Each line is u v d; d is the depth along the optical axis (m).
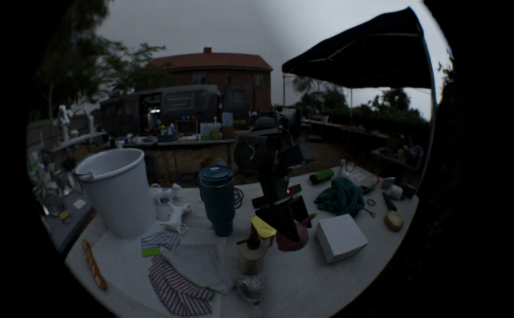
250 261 0.217
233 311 0.108
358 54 2.087
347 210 0.374
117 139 1.746
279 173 0.254
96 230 0.184
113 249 0.165
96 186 0.180
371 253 0.173
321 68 2.805
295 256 0.275
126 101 5.285
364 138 3.478
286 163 0.223
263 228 0.334
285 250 0.186
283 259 0.271
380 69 1.928
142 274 0.143
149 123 3.493
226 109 3.824
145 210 0.333
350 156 2.956
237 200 0.586
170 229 0.343
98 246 0.129
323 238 0.286
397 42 0.676
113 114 2.743
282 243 0.189
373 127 3.048
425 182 0.630
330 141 4.610
